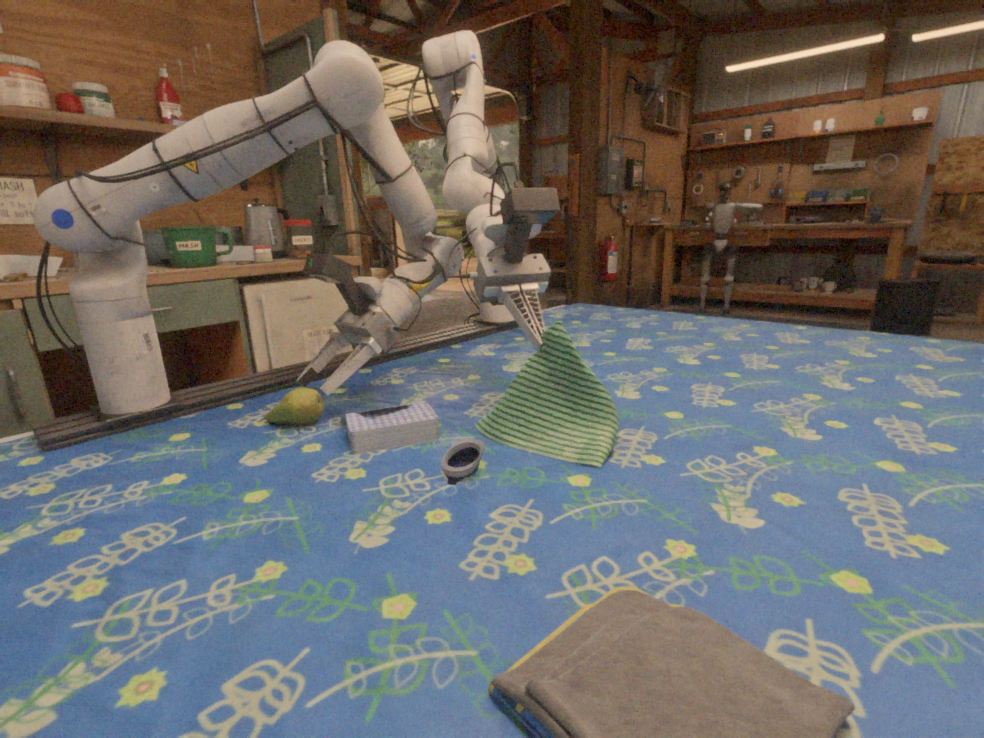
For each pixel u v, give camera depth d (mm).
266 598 417
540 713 290
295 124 689
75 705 329
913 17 4691
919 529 482
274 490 586
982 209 4634
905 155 4783
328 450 686
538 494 560
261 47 2205
